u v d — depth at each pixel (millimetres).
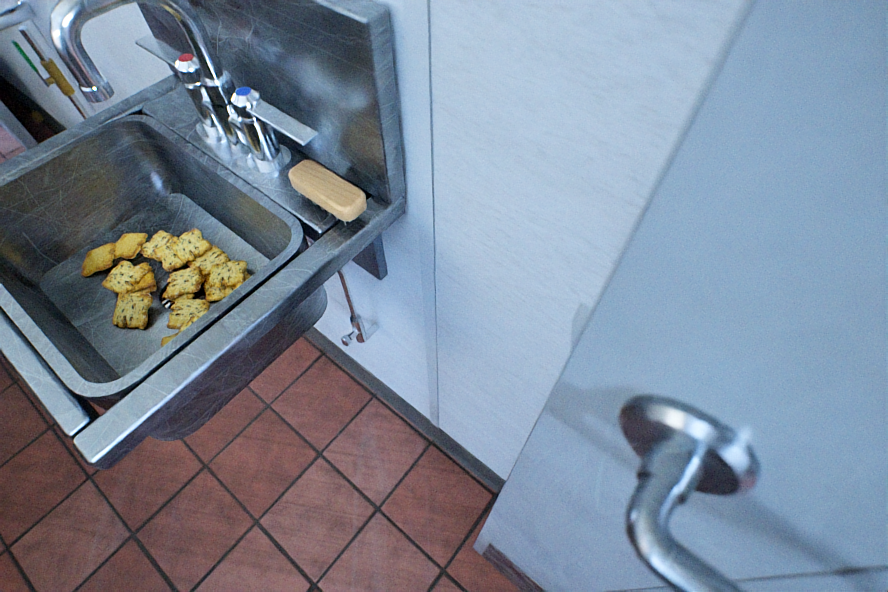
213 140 585
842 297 137
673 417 217
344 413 1283
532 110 348
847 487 187
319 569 1081
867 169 113
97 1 386
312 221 512
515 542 711
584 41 289
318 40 407
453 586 1059
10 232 583
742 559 283
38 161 573
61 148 586
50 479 1200
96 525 1139
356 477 1192
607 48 283
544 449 375
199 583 1072
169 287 610
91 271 633
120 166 644
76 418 394
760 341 167
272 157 542
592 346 236
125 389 410
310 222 513
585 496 385
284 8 408
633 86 288
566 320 500
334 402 1301
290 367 1361
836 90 107
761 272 149
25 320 448
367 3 368
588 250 408
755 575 285
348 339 848
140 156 657
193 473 1202
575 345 248
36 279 622
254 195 536
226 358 436
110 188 649
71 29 382
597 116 317
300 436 1254
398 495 1166
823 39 102
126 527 1138
